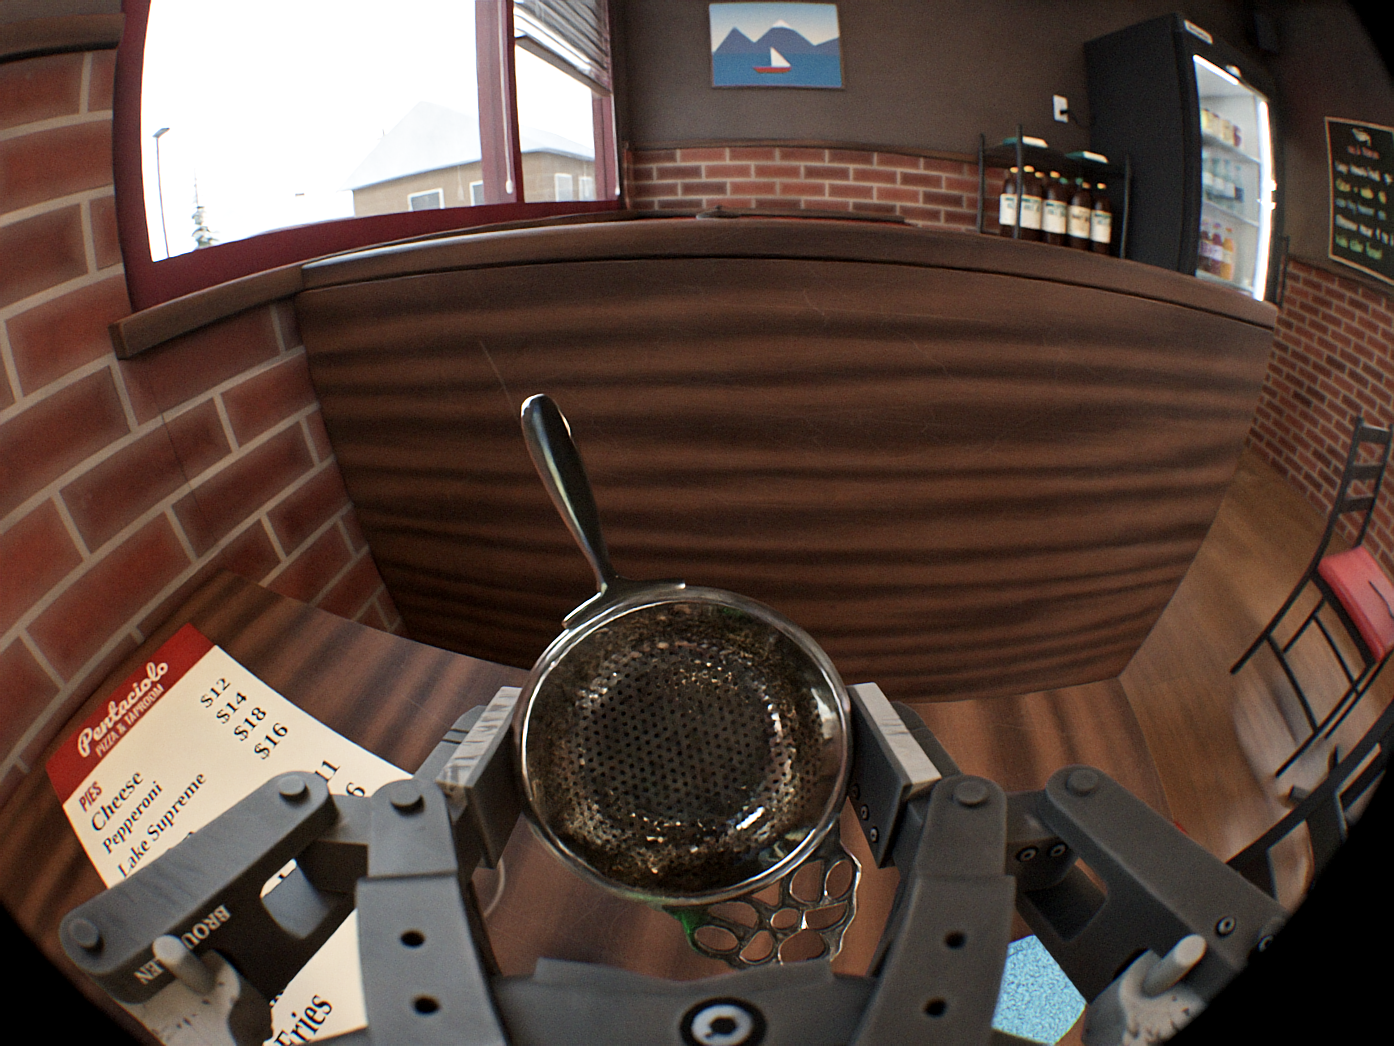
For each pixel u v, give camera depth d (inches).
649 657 4.17
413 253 16.52
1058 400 13.95
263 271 17.58
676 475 18.24
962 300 13.53
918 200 70.85
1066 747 6.95
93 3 4.49
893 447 16.07
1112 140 49.97
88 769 4.60
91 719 6.07
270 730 8.26
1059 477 15.04
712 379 16.40
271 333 17.84
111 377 10.21
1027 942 3.21
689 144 74.61
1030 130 60.37
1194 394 12.09
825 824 2.61
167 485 12.72
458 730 3.19
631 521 19.56
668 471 18.23
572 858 2.50
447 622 25.58
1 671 3.87
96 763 4.94
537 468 4.32
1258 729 15.14
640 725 3.84
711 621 4.10
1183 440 12.92
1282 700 15.14
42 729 4.69
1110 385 13.16
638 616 3.75
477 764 2.60
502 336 17.24
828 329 14.90
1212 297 10.43
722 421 16.96
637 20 67.13
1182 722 22.49
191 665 9.38
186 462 13.67
